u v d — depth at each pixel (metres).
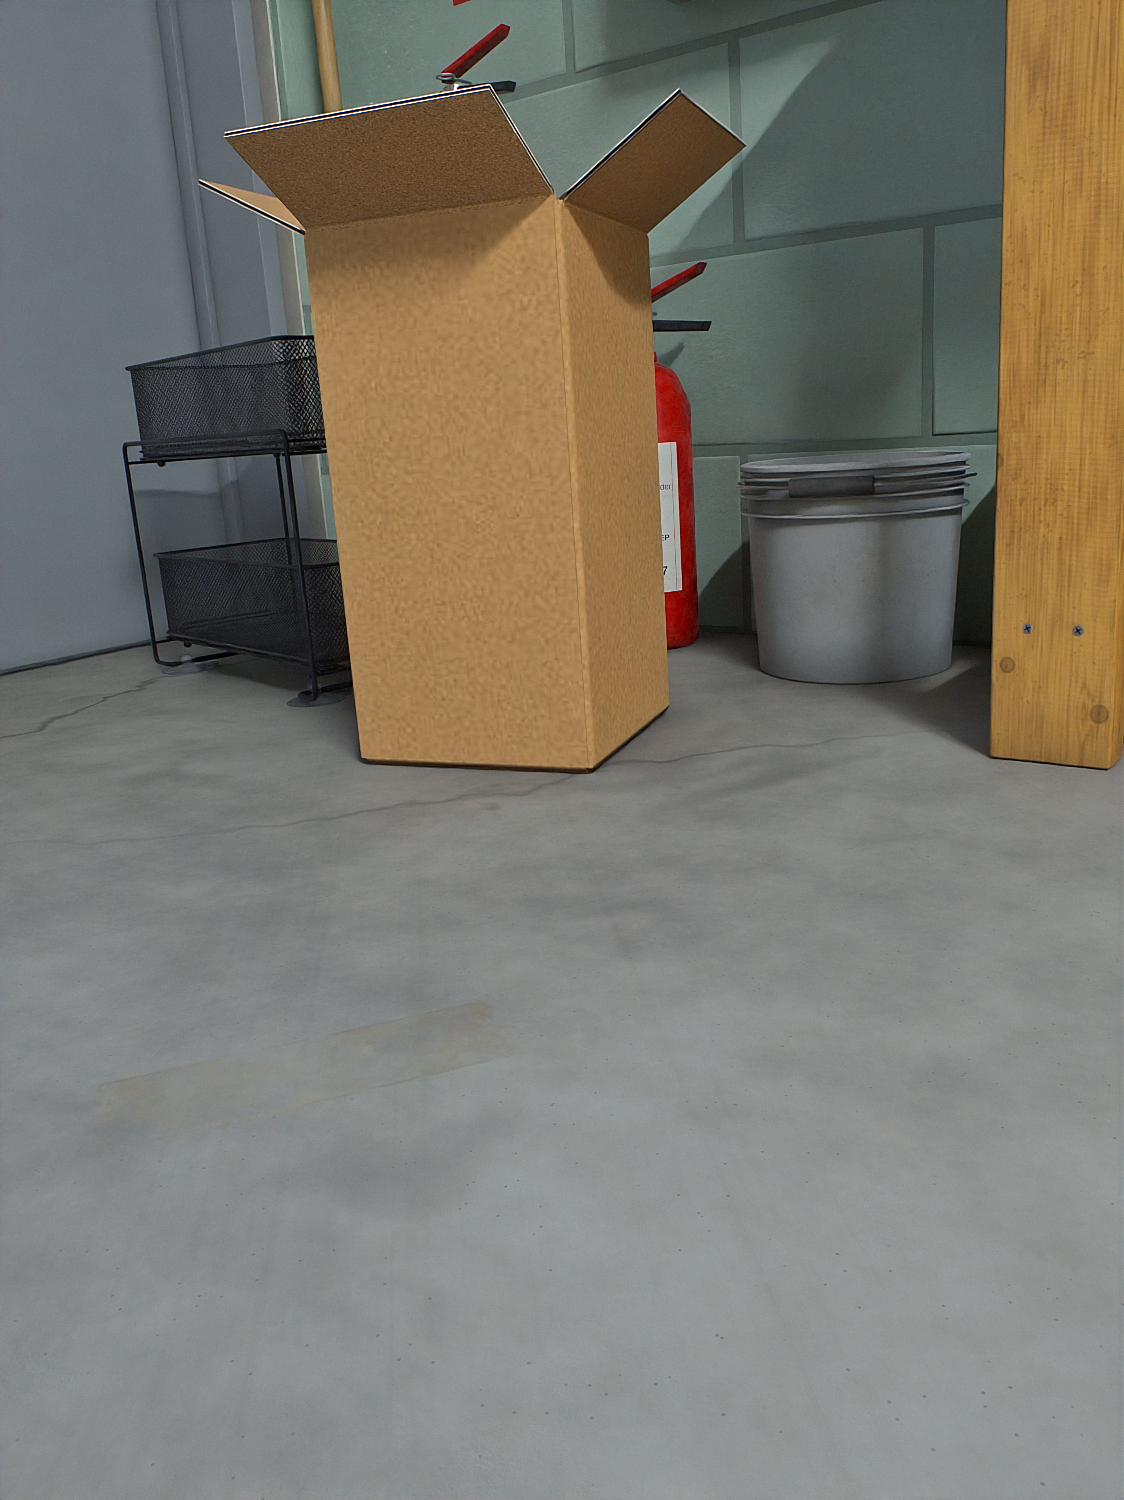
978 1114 0.467
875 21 1.249
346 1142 0.477
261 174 0.854
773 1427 0.329
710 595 1.537
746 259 1.397
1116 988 0.558
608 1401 0.341
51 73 1.533
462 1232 0.418
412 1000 0.593
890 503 1.145
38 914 0.738
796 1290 0.380
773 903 0.681
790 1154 0.450
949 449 1.314
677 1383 0.346
